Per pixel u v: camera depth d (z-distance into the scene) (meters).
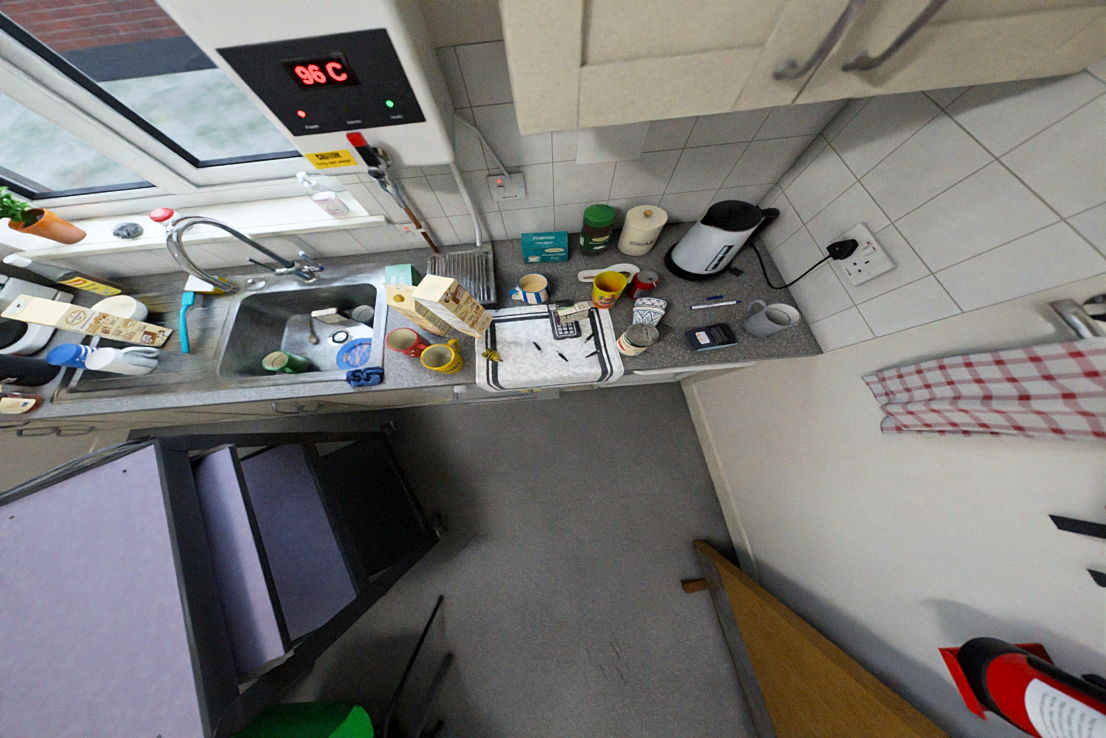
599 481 1.499
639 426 1.590
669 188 0.836
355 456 1.439
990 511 0.520
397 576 0.985
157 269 1.022
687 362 0.799
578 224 0.957
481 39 0.493
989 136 0.455
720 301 0.863
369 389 0.828
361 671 1.274
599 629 1.277
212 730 0.472
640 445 1.553
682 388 1.651
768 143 0.720
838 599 0.860
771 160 0.769
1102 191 0.372
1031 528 0.476
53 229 0.838
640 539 1.393
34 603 0.556
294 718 0.824
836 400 0.774
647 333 0.725
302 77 0.390
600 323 0.856
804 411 0.880
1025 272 0.440
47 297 0.965
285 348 1.087
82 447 1.594
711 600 1.290
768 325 0.743
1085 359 0.361
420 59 0.399
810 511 0.914
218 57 0.366
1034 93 0.410
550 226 0.956
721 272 0.880
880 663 0.763
